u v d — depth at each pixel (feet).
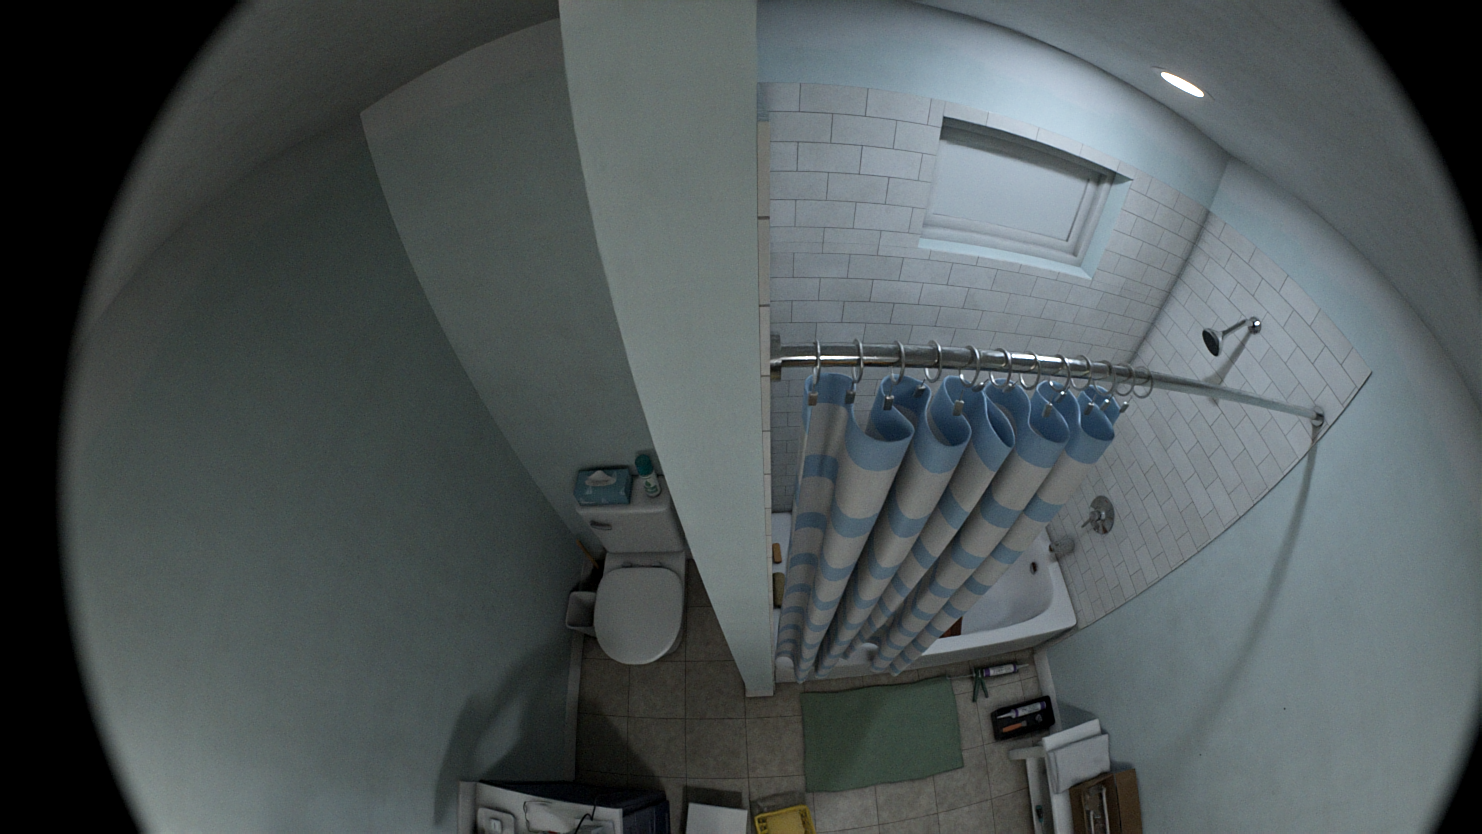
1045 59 1.771
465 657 3.647
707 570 2.395
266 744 0.896
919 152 2.613
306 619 1.631
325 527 1.959
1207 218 2.512
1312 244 1.281
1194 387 1.513
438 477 3.522
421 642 2.977
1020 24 1.404
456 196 2.377
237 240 0.696
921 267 3.516
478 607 4.065
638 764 5.762
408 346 2.919
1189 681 3.283
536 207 2.697
